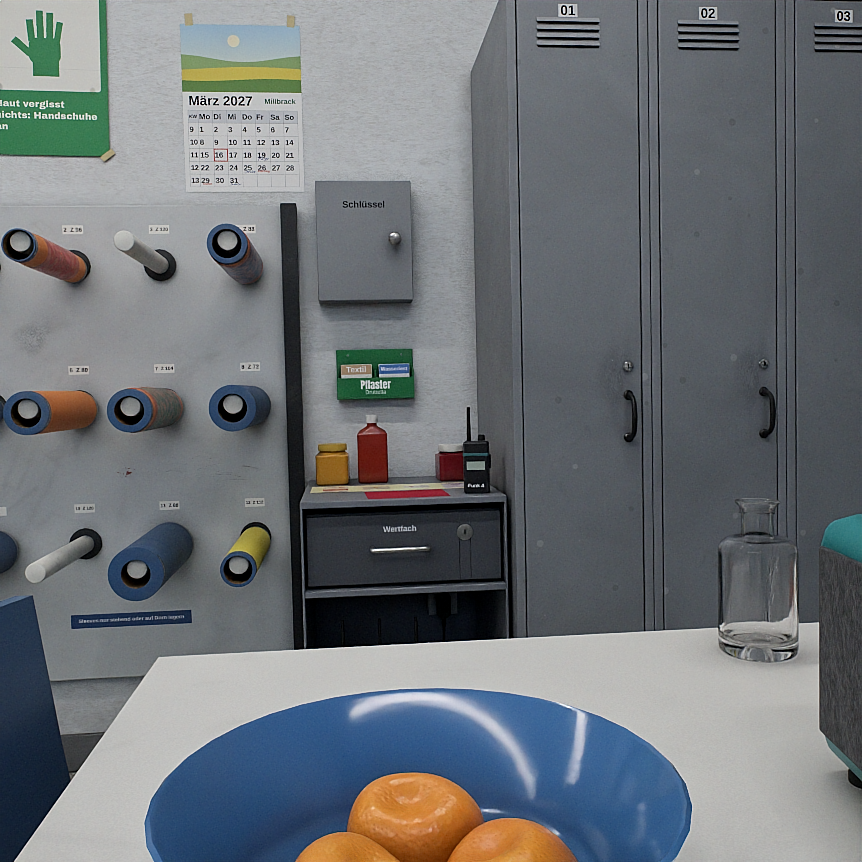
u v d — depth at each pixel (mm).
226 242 1838
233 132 2204
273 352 2213
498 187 1900
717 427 1847
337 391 2223
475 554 1862
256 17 2198
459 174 2268
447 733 438
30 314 2149
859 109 1846
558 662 723
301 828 403
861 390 1876
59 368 2162
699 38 1802
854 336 1868
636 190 1806
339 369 2252
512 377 1800
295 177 2225
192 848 342
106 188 2180
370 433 2140
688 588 1856
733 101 1818
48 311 2153
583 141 1790
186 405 2197
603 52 1785
